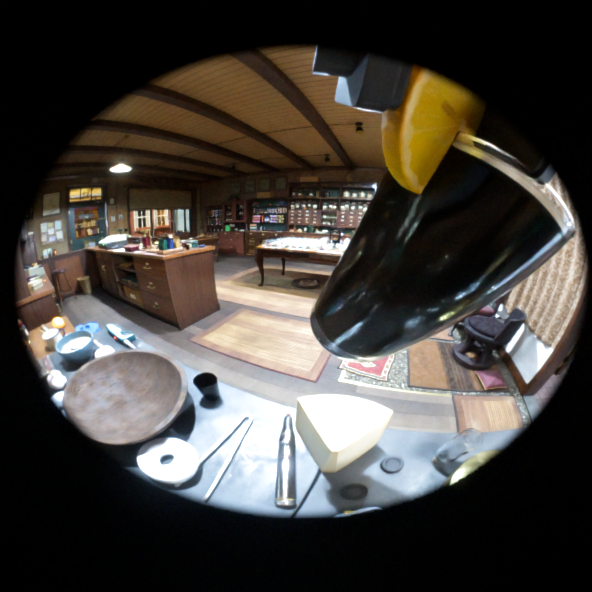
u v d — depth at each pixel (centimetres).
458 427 79.0
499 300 157.3
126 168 203.6
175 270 175.1
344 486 15.1
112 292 244.2
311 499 12.9
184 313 193.0
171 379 30.5
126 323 188.8
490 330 124.3
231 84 110.9
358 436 16.5
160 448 16.5
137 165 314.1
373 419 18.9
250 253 586.1
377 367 149.3
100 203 332.9
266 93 135.9
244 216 563.9
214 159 376.8
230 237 589.4
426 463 16.7
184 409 27.6
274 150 341.2
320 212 490.0
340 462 16.8
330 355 166.7
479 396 100.4
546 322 88.4
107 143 169.2
